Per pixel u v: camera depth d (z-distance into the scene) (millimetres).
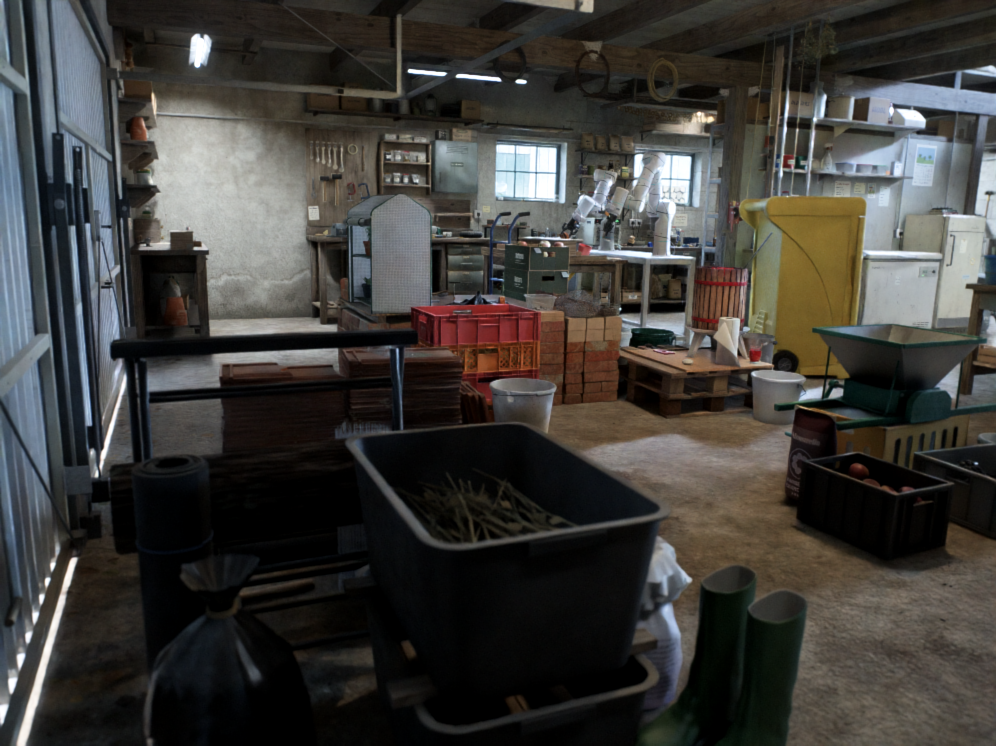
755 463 3588
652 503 1340
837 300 5473
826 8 5187
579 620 1276
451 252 8150
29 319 2173
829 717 1739
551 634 1262
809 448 2974
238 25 5325
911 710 1768
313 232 8175
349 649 1978
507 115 8769
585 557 1241
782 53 6742
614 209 5744
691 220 9993
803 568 2499
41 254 2220
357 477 1648
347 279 4919
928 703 1795
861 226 5347
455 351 4237
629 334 5282
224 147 7705
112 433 3844
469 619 1188
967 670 1932
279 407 2759
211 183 7724
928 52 6388
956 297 7881
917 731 1694
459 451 1788
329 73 7949
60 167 2216
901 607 2252
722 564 2518
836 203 5327
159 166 7514
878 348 3170
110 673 1843
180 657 1253
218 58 7527
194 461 1513
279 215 8034
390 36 5730
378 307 4238
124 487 1650
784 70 7134
